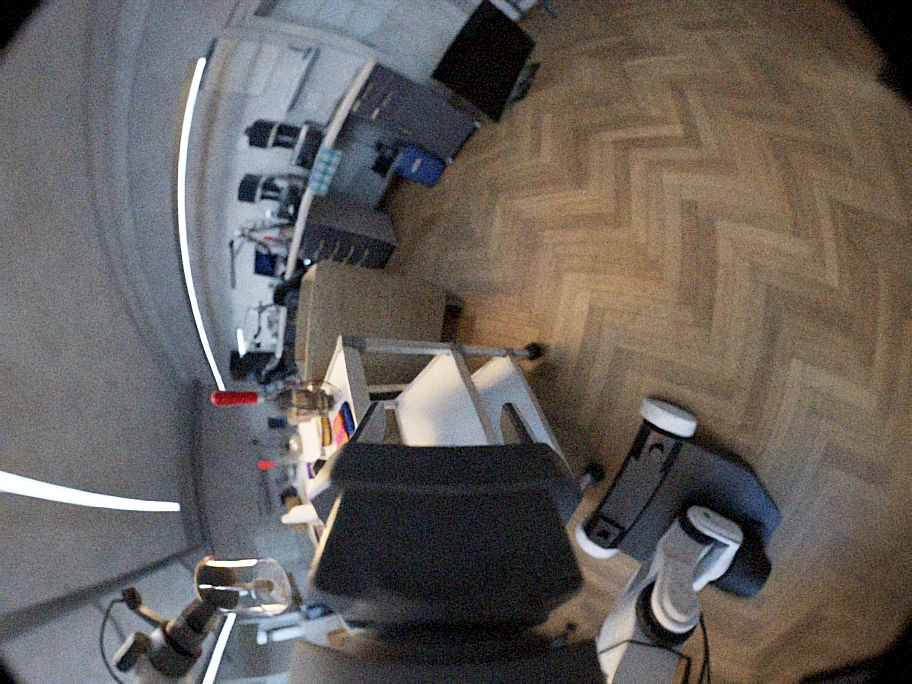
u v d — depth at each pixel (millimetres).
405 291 1170
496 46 716
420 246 1844
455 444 670
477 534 62
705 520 285
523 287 1116
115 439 1024
